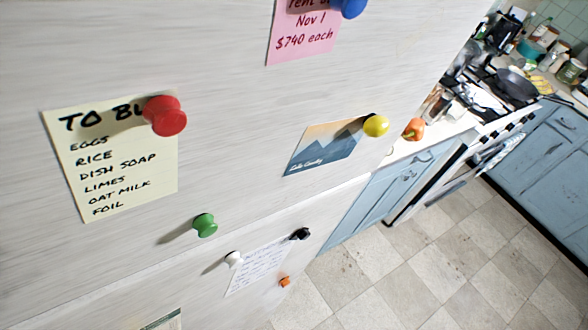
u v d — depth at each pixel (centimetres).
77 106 22.2
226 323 96.2
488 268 226.6
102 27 19.7
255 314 111.6
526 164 254.1
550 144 238.8
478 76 193.4
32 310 36.4
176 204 37.5
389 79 45.1
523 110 190.0
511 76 200.9
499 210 270.6
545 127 237.6
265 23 26.3
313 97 37.7
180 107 26.4
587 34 252.6
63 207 28.1
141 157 29.0
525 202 261.3
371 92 44.8
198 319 76.4
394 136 62.8
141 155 28.8
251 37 26.5
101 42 20.2
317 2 27.7
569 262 256.0
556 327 212.2
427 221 237.5
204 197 39.8
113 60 21.5
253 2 24.3
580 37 256.1
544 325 210.3
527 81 198.2
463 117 156.9
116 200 31.1
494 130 171.6
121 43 21.0
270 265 77.9
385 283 194.6
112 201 30.9
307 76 34.3
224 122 32.1
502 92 188.0
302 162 48.0
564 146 232.2
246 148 37.4
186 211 39.8
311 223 72.8
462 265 221.3
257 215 52.7
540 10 270.0
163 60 23.5
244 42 26.5
